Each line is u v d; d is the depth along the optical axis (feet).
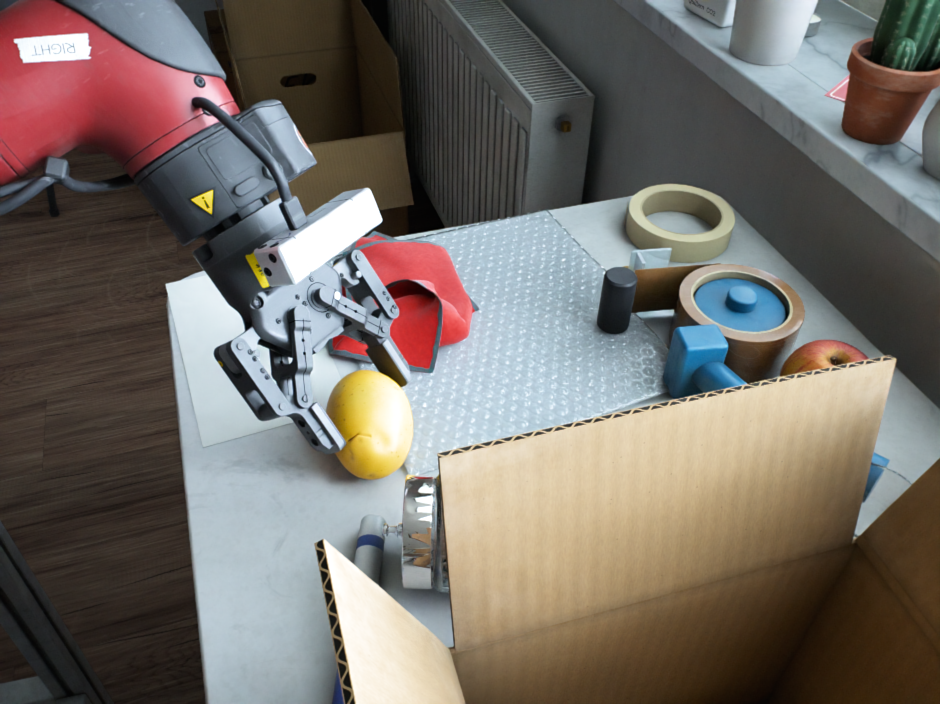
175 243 6.664
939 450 2.054
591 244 2.682
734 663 1.399
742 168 3.173
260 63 6.789
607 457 1.001
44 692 3.490
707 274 2.275
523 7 4.907
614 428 0.983
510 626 1.091
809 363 1.980
